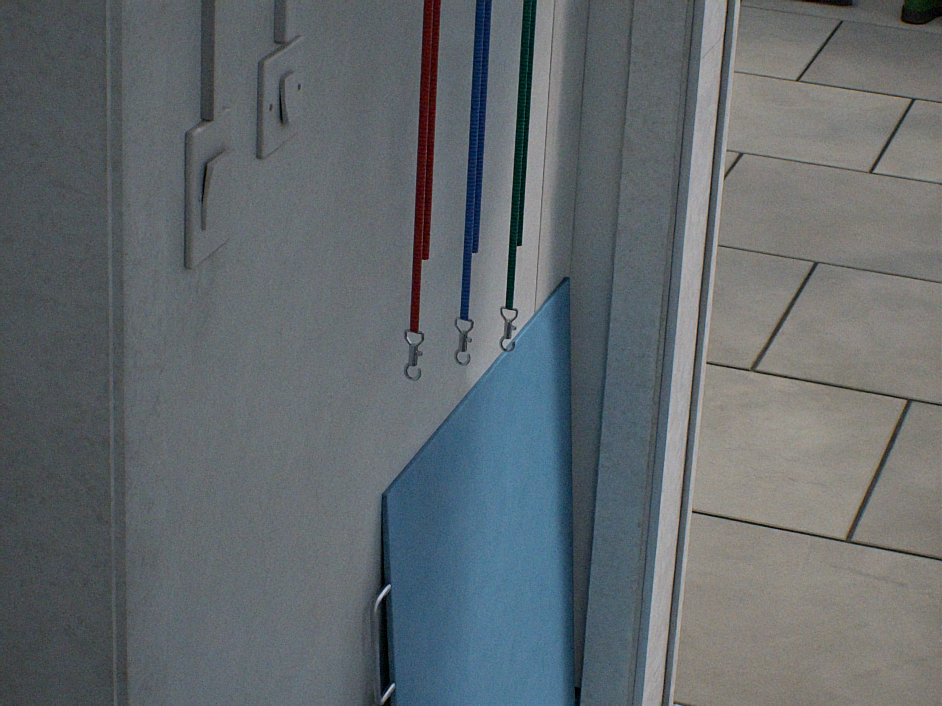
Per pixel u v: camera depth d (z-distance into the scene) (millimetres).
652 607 3374
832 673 3747
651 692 3476
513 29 2787
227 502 2207
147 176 1890
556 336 3164
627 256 3166
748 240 5355
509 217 2904
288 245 2240
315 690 2531
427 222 2477
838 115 6154
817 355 4817
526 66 2706
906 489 4316
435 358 2724
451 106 2622
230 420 2180
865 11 7007
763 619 3885
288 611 2411
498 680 3076
